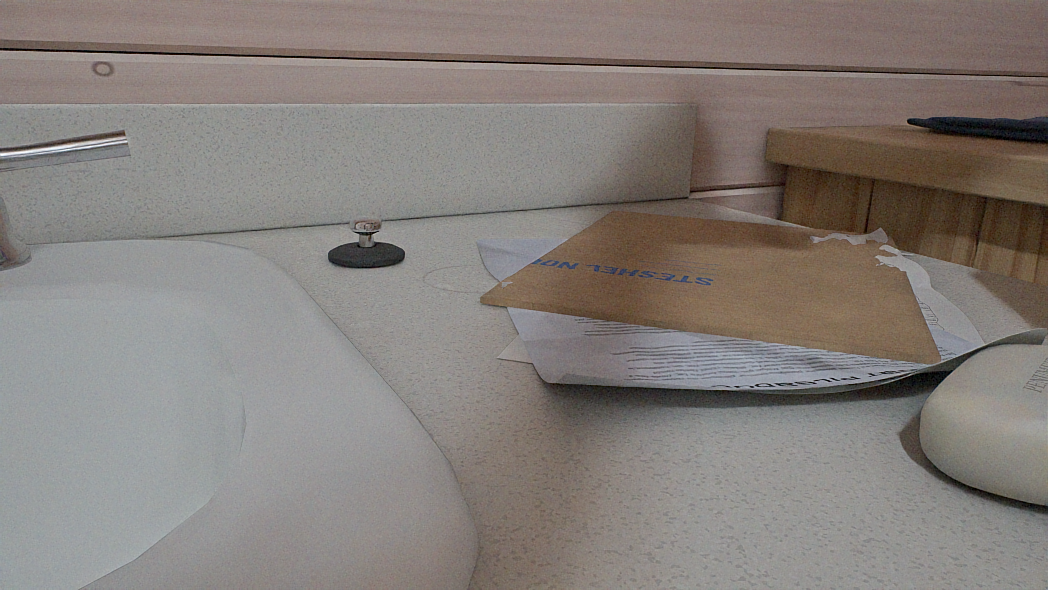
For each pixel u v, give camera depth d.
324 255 0.488
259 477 0.207
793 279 0.443
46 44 0.479
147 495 0.377
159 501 0.372
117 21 0.491
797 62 0.779
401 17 0.576
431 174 0.603
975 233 0.637
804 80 0.790
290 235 0.541
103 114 0.486
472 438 0.256
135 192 0.507
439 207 0.614
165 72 0.512
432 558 0.176
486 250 0.508
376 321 0.368
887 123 0.869
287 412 0.244
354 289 0.418
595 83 0.672
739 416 0.277
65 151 0.403
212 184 0.528
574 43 0.652
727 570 0.192
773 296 0.409
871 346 0.336
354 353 0.297
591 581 0.186
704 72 0.728
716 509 0.218
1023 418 0.215
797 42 0.771
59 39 0.479
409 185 0.597
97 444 0.378
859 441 0.261
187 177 0.520
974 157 0.595
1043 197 0.555
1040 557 0.200
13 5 0.464
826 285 0.432
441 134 0.598
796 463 0.245
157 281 0.381
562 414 0.275
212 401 0.329
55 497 0.379
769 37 0.752
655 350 0.335
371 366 0.285
